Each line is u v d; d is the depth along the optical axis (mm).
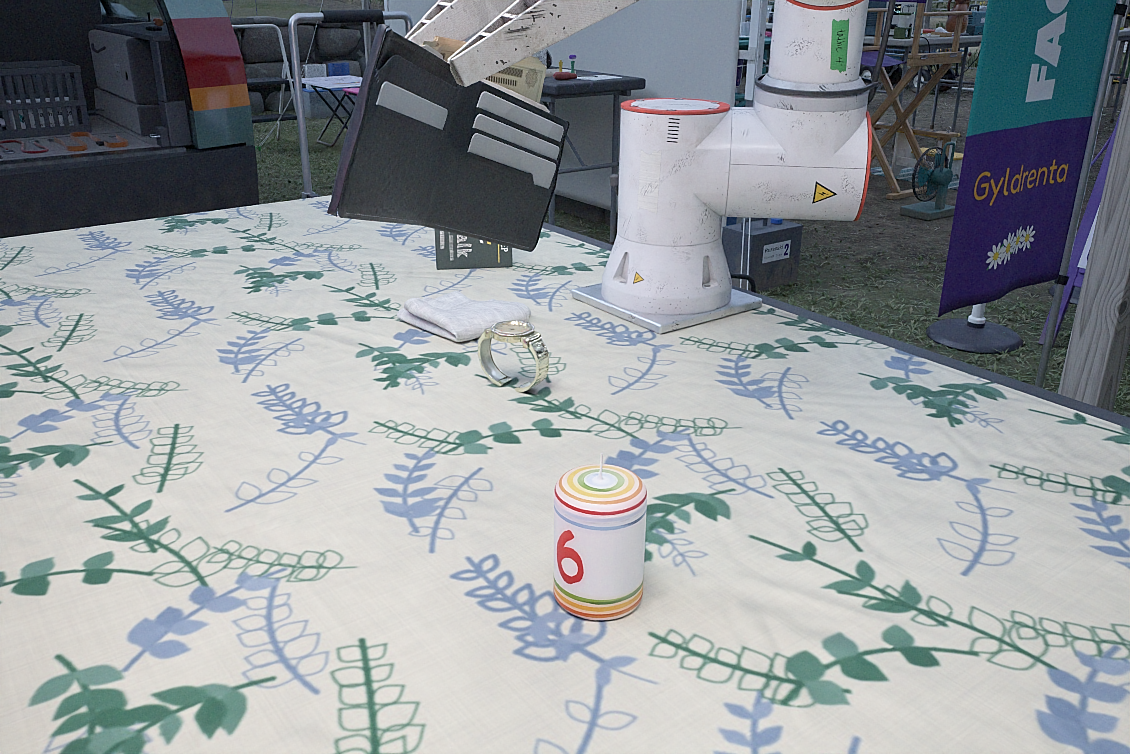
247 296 1134
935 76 5304
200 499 698
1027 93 2183
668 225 1025
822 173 983
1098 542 650
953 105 9137
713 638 554
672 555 633
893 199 5292
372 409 843
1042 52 2168
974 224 2245
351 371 922
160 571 614
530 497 702
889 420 827
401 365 937
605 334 1020
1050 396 883
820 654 542
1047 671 529
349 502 695
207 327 1035
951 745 478
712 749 475
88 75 3817
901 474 737
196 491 708
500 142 487
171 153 3163
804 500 700
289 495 704
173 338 1003
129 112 3463
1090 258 2023
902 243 4438
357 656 538
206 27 3135
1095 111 2395
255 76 8323
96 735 482
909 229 4682
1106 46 2328
